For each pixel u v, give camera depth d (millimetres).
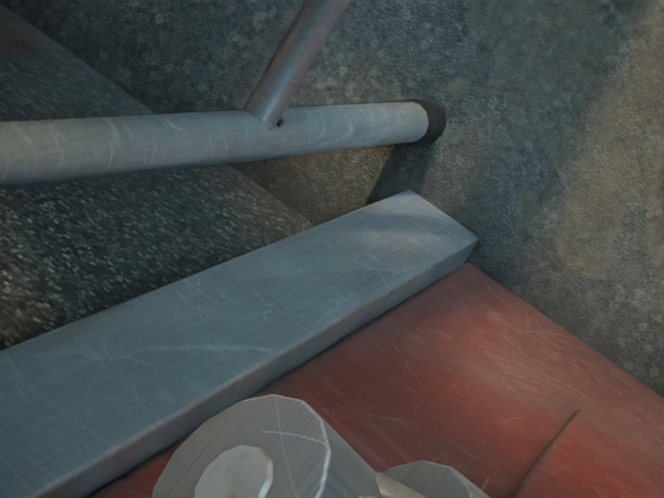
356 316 801
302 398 708
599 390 950
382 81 1036
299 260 807
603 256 1013
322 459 136
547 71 1008
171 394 603
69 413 549
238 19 1055
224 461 140
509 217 1025
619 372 1004
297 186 1058
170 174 989
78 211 859
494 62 1016
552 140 1012
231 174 1054
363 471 140
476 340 906
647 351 1012
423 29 1025
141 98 1078
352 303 795
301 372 732
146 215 908
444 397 803
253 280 749
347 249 863
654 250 1004
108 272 813
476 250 1033
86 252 819
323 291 787
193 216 948
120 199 908
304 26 758
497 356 902
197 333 663
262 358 677
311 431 138
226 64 1061
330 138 847
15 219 806
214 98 1066
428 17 1023
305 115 823
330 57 1042
